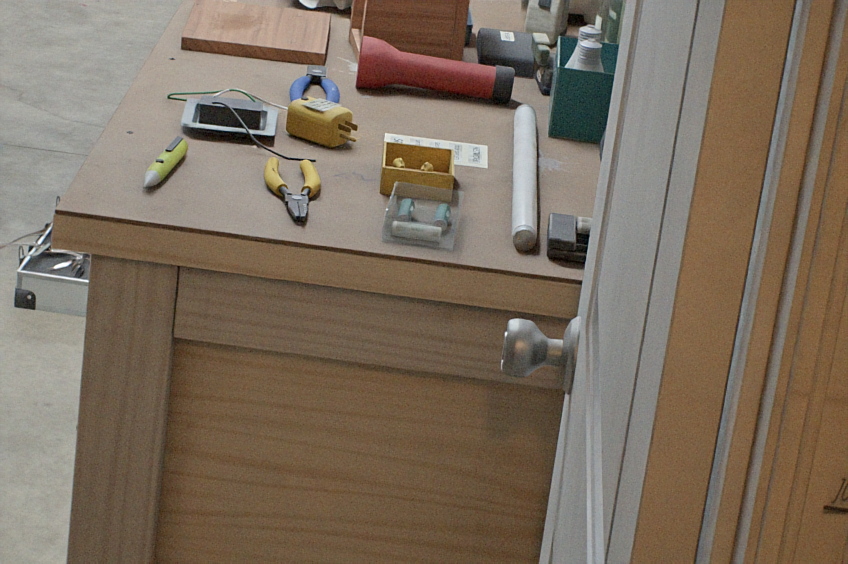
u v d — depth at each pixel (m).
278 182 2.538
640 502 1.315
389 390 2.543
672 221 1.347
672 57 1.537
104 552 2.586
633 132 1.813
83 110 5.664
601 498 1.721
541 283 2.418
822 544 1.173
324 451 2.572
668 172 1.449
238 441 2.574
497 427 2.549
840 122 1.105
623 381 1.581
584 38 2.891
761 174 1.246
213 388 2.555
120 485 2.558
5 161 5.270
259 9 3.155
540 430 2.547
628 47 1.977
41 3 6.470
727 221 1.256
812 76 1.147
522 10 3.374
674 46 1.533
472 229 2.516
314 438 2.568
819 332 1.139
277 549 2.615
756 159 1.243
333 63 3.022
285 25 3.098
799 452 1.158
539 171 2.720
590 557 1.657
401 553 2.607
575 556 1.782
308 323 2.482
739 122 1.237
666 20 1.632
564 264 2.451
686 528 1.317
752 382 1.202
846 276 1.125
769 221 1.178
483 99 2.954
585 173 2.733
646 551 1.323
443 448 2.562
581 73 2.814
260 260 2.429
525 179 2.610
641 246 1.583
